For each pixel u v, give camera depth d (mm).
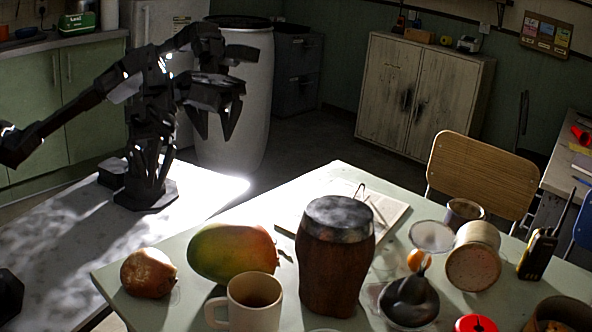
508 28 2589
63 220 997
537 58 2507
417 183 2759
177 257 749
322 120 3686
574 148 1600
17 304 679
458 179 1306
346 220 610
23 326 641
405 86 2867
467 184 1288
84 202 1093
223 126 755
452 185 1321
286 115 3591
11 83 1701
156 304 629
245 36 2206
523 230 2302
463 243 723
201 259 645
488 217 886
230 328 582
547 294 717
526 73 2594
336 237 592
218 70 709
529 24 2462
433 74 2697
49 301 727
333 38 3623
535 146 2691
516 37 2569
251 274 603
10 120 1763
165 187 1180
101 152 2322
